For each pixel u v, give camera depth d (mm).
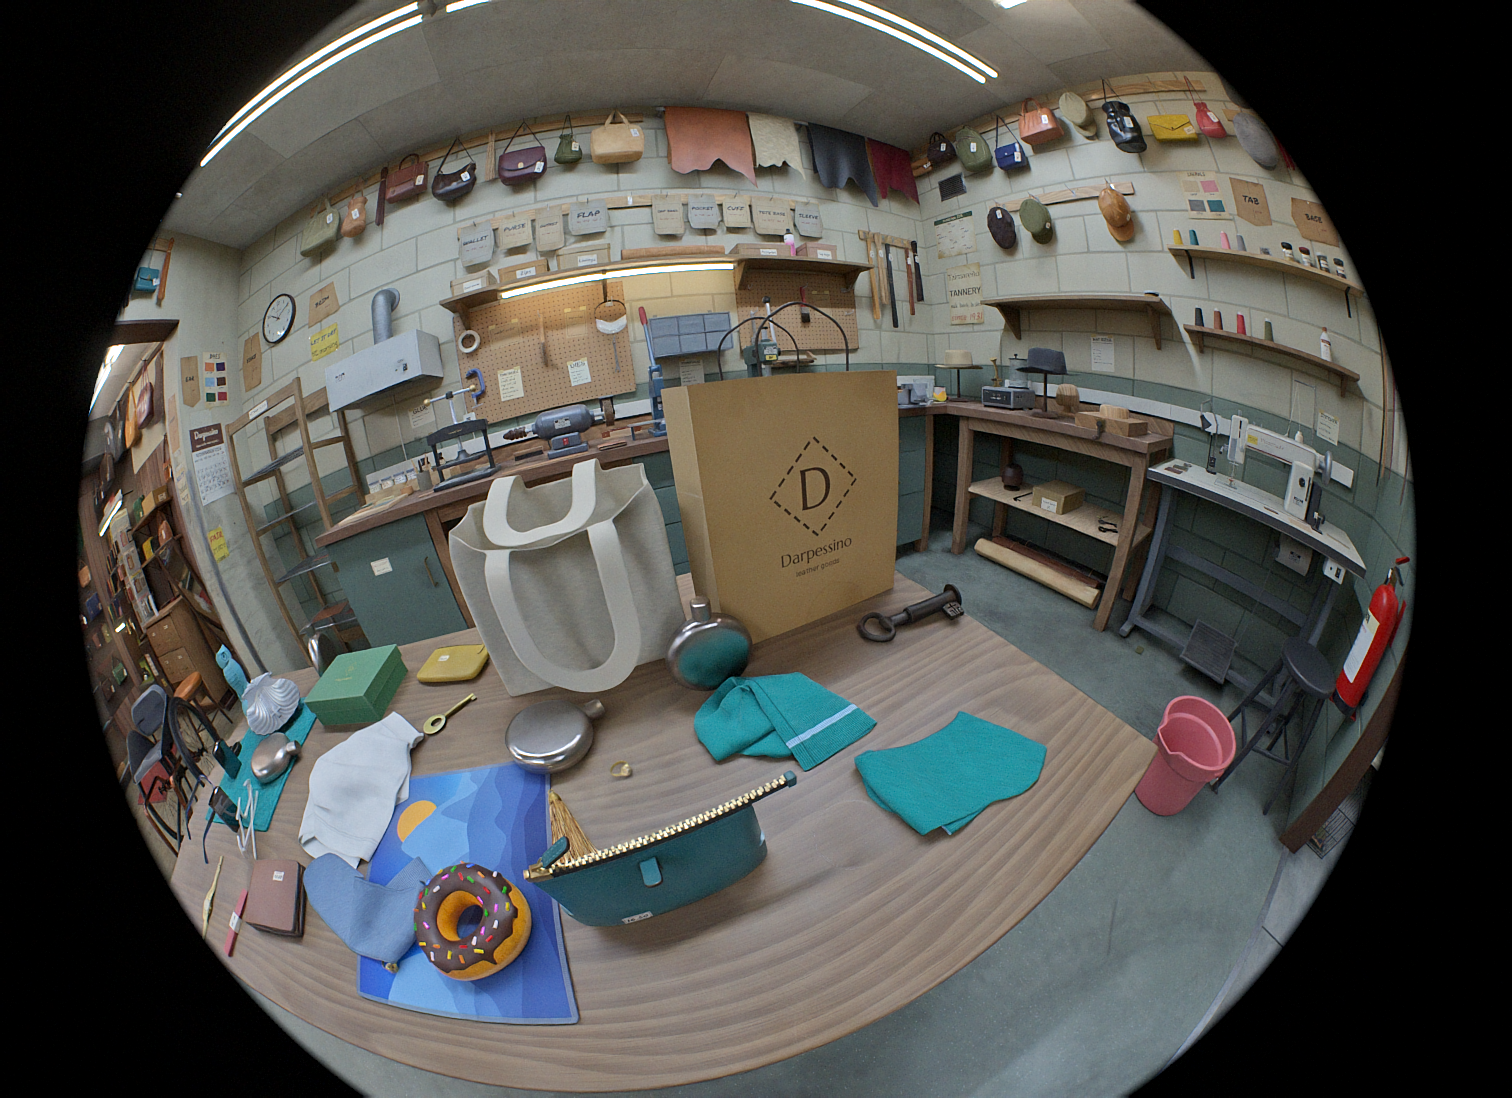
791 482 432
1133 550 1233
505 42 449
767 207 1732
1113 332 1246
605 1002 128
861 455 462
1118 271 1060
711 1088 252
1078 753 251
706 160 1450
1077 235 1164
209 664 884
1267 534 680
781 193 1753
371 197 896
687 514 488
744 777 310
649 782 310
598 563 353
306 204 644
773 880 220
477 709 395
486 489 1294
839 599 525
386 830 215
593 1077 70
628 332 1789
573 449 1485
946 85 969
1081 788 219
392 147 743
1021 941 447
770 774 311
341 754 262
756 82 1153
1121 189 766
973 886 182
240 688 271
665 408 448
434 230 1187
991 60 632
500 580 326
